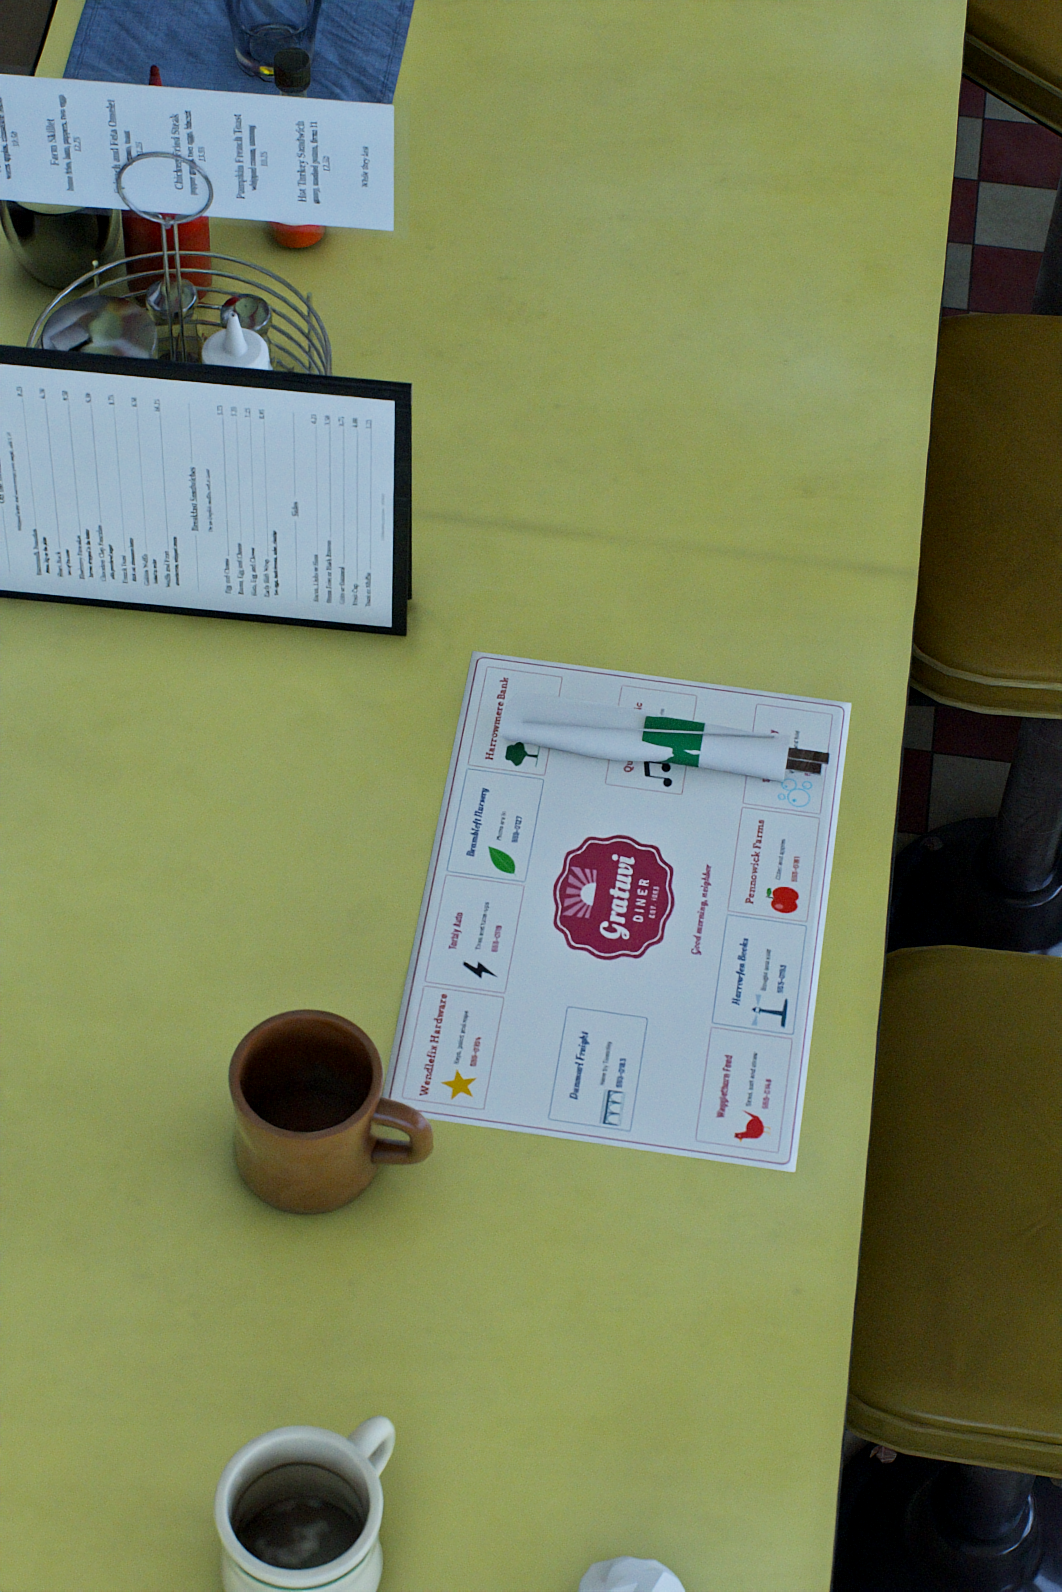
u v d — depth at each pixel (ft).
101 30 8.560
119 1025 6.915
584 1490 6.370
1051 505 8.964
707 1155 6.782
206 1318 6.549
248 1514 6.226
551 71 8.527
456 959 7.027
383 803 7.246
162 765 7.285
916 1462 9.633
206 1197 6.698
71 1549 6.276
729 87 8.513
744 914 7.111
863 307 8.101
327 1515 6.289
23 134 7.011
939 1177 7.810
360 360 7.960
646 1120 6.824
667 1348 6.541
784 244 8.211
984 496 8.971
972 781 11.118
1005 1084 7.954
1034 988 8.119
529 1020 6.949
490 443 7.826
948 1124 7.890
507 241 8.191
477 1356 6.520
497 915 7.092
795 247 8.206
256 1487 6.159
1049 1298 7.641
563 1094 6.852
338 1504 6.276
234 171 7.048
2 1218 6.659
